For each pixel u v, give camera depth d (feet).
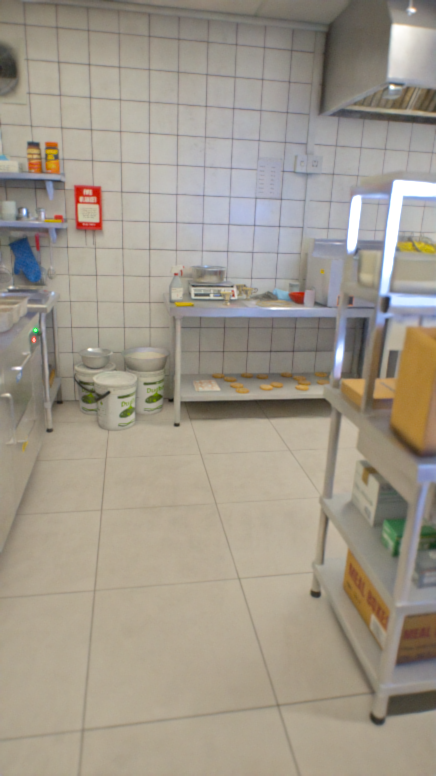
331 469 6.167
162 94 11.622
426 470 4.065
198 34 11.367
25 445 8.312
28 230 12.036
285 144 12.413
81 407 12.674
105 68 11.271
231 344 13.764
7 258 12.149
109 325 13.055
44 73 11.104
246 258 13.112
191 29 11.314
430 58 9.108
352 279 11.550
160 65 11.432
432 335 4.502
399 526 5.280
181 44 11.373
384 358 12.477
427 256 5.114
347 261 5.410
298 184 12.755
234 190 12.541
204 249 12.862
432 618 5.019
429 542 5.230
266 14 11.218
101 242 12.396
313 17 11.275
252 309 11.324
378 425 4.838
